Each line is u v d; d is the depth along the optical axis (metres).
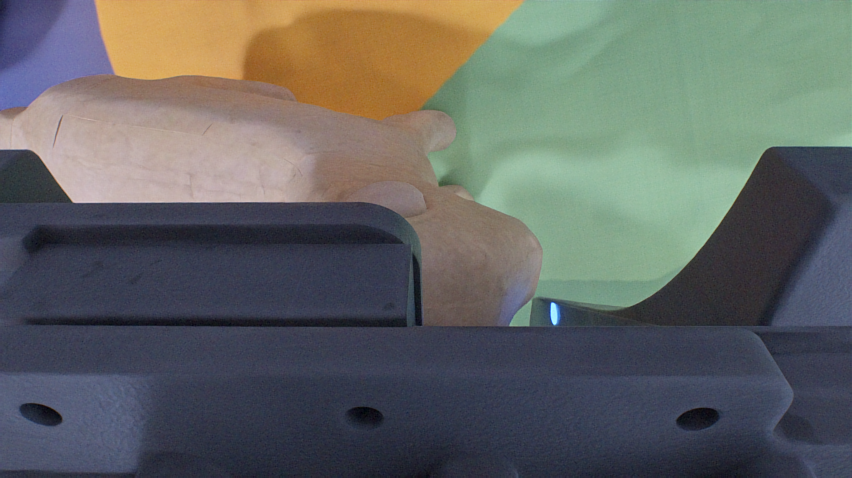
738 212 0.056
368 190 0.118
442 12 0.265
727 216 0.058
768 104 0.264
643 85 0.267
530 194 0.289
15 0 0.282
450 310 0.107
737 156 0.273
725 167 0.275
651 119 0.271
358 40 0.273
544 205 0.290
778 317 0.051
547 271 0.301
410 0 0.265
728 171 0.276
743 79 0.262
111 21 0.281
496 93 0.274
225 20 0.275
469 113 0.279
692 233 0.287
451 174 0.289
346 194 0.128
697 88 0.265
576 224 0.291
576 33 0.262
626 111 0.271
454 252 0.109
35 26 0.285
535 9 0.261
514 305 0.129
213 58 0.282
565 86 0.270
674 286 0.070
